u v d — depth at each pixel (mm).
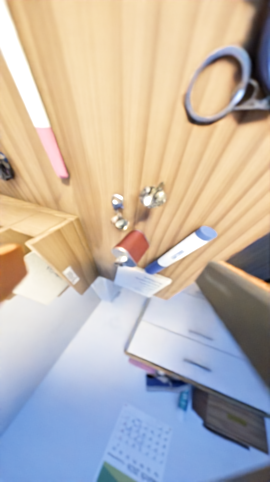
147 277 254
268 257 1041
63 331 774
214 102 68
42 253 158
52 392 827
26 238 179
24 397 725
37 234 151
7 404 595
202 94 67
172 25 55
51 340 687
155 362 801
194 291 1168
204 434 768
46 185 157
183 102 71
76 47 68
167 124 80
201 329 955
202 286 70
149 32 58
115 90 76
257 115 66
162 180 107
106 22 60
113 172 116
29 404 785
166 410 819
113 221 148
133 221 156
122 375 910
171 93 70
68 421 756
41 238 148
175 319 987
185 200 114
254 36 52
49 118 99
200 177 97
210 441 753
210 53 58
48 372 879
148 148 93
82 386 856
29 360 584
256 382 780
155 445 726
